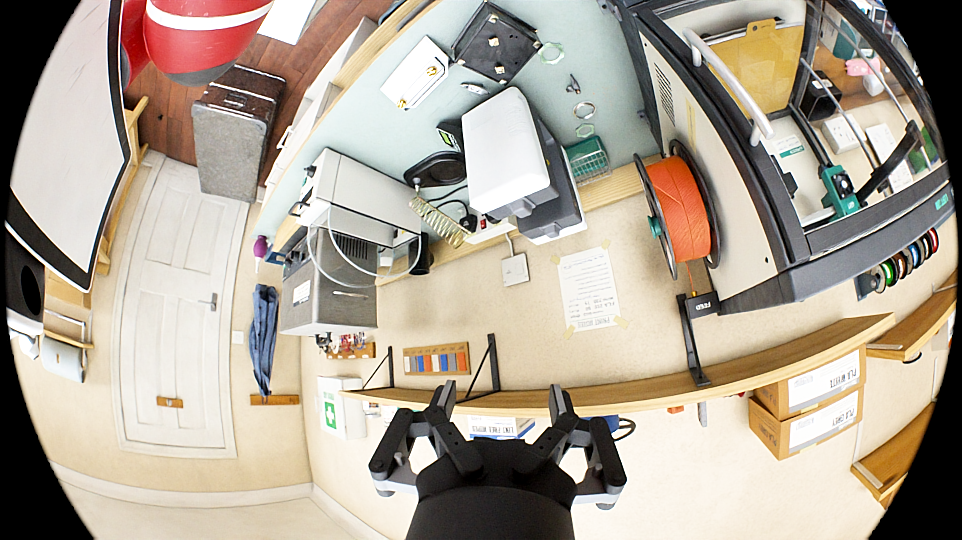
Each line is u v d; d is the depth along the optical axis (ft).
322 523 3.387
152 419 2.380
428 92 1.305
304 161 1.770
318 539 2.824
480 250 3.117
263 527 2.613
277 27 1.119
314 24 2.705
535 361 2.455
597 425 0.491
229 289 4.811
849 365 0.520
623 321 2.065
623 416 1.872
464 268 3.203
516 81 1.404
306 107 3.606
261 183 5.817
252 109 2.953
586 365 2.170
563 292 2.431
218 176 3.727
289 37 1.226
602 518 1.659
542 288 2.576
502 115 1.322
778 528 0.621
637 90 1.437
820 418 0.571
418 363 3.289
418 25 1.014
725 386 1.004
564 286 2.440
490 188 1.263
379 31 1.805
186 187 4.197
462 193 2.508
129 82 0.241
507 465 0.409
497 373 2.631
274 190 2.029
